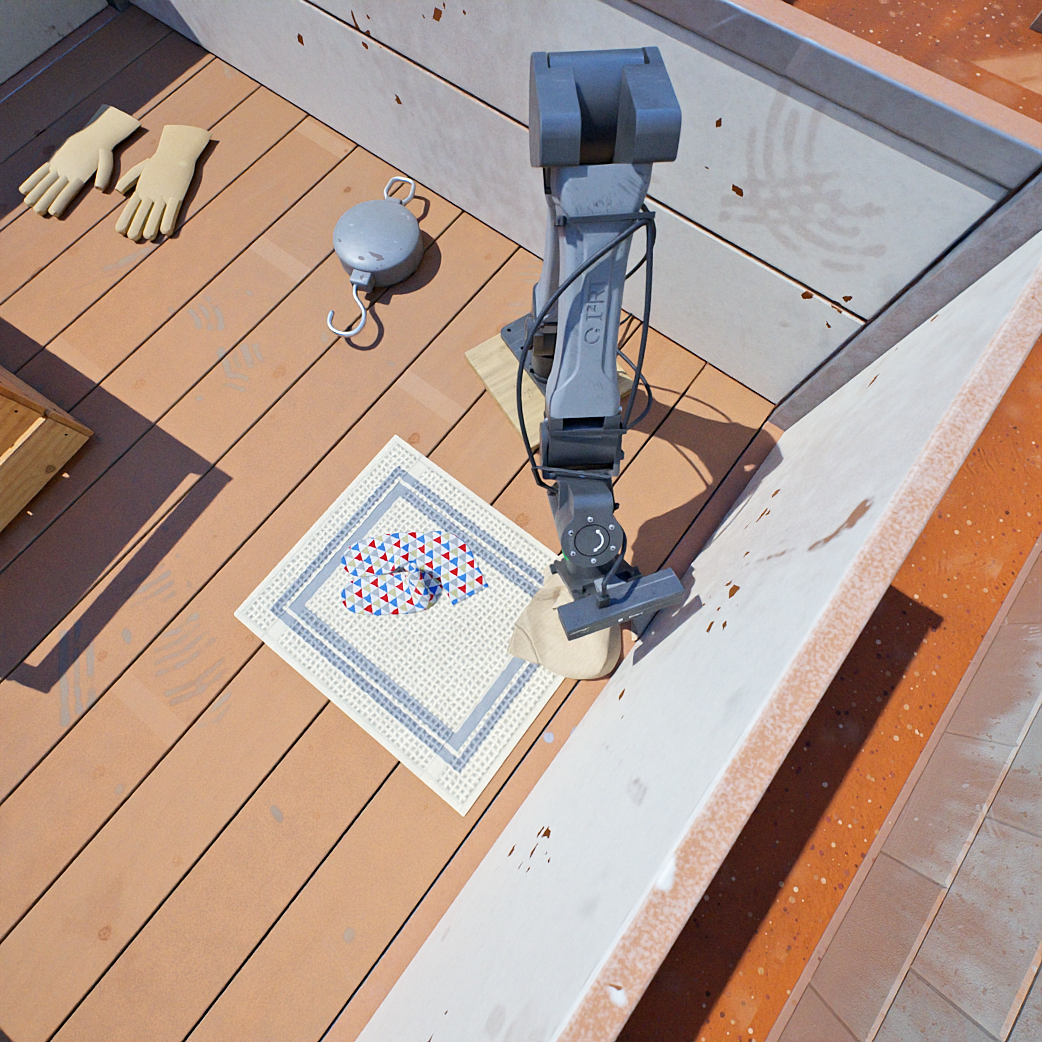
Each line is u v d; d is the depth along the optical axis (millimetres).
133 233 790
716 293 618
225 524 681
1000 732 1165
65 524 685
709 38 412
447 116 665
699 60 432
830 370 575
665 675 433
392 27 607
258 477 698
